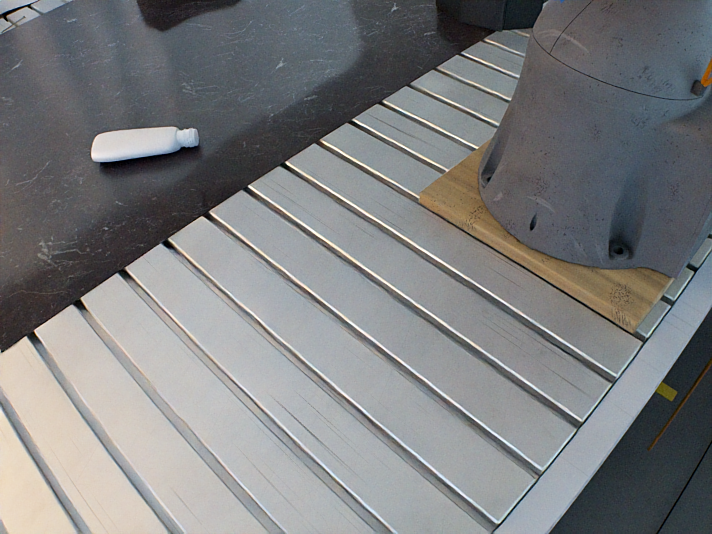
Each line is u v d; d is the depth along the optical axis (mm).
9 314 602
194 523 450
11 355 568
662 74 452
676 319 544
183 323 581
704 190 486
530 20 910
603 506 1254
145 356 558
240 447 491
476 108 780
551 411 493
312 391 522
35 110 869
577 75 477
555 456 467
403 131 757
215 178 721
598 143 501
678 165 491
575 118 500
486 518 444
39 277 635
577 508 1258
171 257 641
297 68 877
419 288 589
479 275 594
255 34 962
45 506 463
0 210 717
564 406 493
